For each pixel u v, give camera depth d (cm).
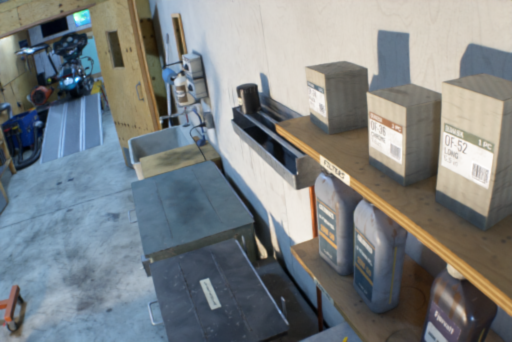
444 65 54.7
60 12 384.3
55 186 468.8
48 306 264.3
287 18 102.2
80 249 332.5
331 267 80.7
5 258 329.1
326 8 81.9
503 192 36.4
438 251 38.1
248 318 125.6
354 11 72.5
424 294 68.7
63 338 233.4
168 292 141.5
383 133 49.5
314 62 96.3
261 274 169.4
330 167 58.1
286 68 113.9
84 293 276.8
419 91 48.6
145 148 326.6
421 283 71.5
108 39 391.5
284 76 117.2
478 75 39.0
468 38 47.8
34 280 295.0
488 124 33.2
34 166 552.6
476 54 47.5
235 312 128.8
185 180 224.1
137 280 286.8
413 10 56.6
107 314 254.6
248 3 125.9
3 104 593.1
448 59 53.4
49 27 806.4
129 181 448.4
